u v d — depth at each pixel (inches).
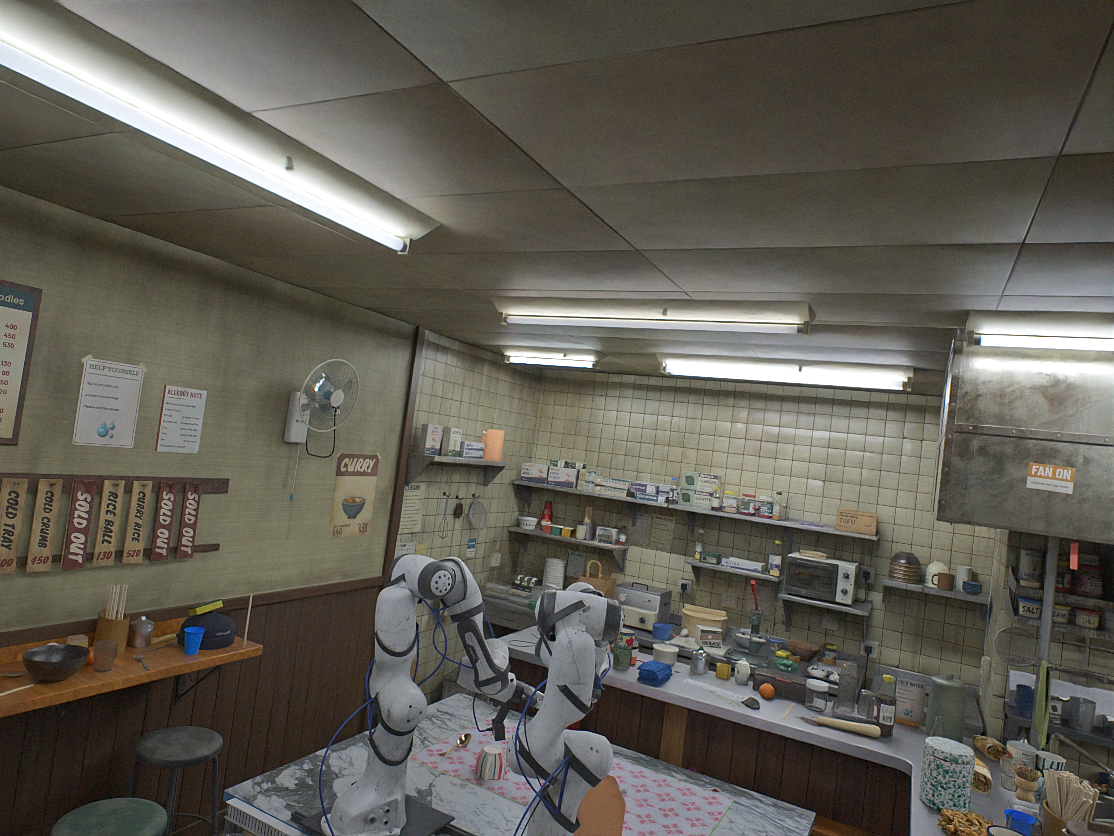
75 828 78.50
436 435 158.42
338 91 49.58
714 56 39.64
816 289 84.80
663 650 119.75
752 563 173.25
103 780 102.60
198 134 56.06
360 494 144.28
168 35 44.92
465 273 99.73
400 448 153.66
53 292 90.95
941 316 89.86
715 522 180.37
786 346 123.80
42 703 81.65
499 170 60.23
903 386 130.22
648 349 146.54
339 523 139.71
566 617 67.92
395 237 76.58
